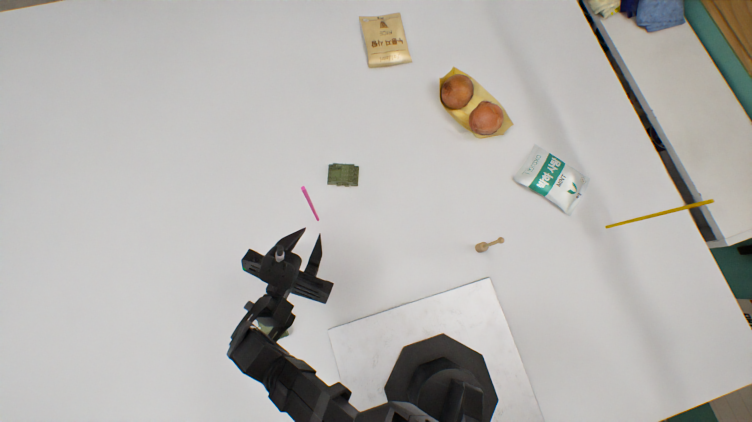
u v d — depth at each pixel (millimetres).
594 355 649
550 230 705
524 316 659
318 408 299
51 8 766
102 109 714
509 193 720
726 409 1115
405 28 807
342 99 752
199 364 607
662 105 825
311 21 797
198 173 692
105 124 706
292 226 677
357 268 664
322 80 760
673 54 864
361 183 707
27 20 755
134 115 715
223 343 618
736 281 976
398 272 666
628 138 768
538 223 707
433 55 793
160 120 715
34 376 588
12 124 695
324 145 723
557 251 695
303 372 342
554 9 846
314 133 728
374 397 599
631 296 681
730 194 777
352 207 693
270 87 749
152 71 742
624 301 678
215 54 761
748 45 796
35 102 710
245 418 590
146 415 583
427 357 611
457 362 612
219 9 790
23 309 613
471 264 678
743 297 971
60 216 656
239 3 798
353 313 643
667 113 821
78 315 615
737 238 752
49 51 740
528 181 714
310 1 810
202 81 743
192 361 608
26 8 762
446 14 823
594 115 778
